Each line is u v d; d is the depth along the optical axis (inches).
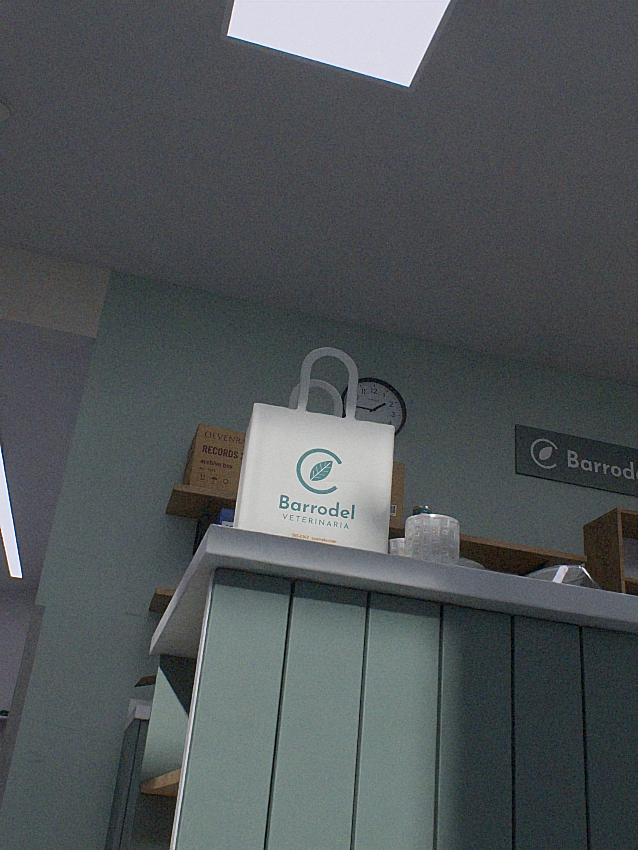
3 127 118.48
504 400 157.47
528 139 111.87
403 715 42.46
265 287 147.57
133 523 131.01
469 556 138.29
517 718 43.90
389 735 41.90
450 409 153.70
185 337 145.58
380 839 39.94
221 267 143.46
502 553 135.42
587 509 153.00
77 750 116.98
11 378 187.52
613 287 138.79
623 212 122.71
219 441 127.65
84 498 130.55
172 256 141.91
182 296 148.49
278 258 139.81
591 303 143.28
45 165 124.68
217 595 42.38
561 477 153.54
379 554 43.29
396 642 43.81
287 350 149.73
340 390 149.37
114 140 118.82
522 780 42.73
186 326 146.44
